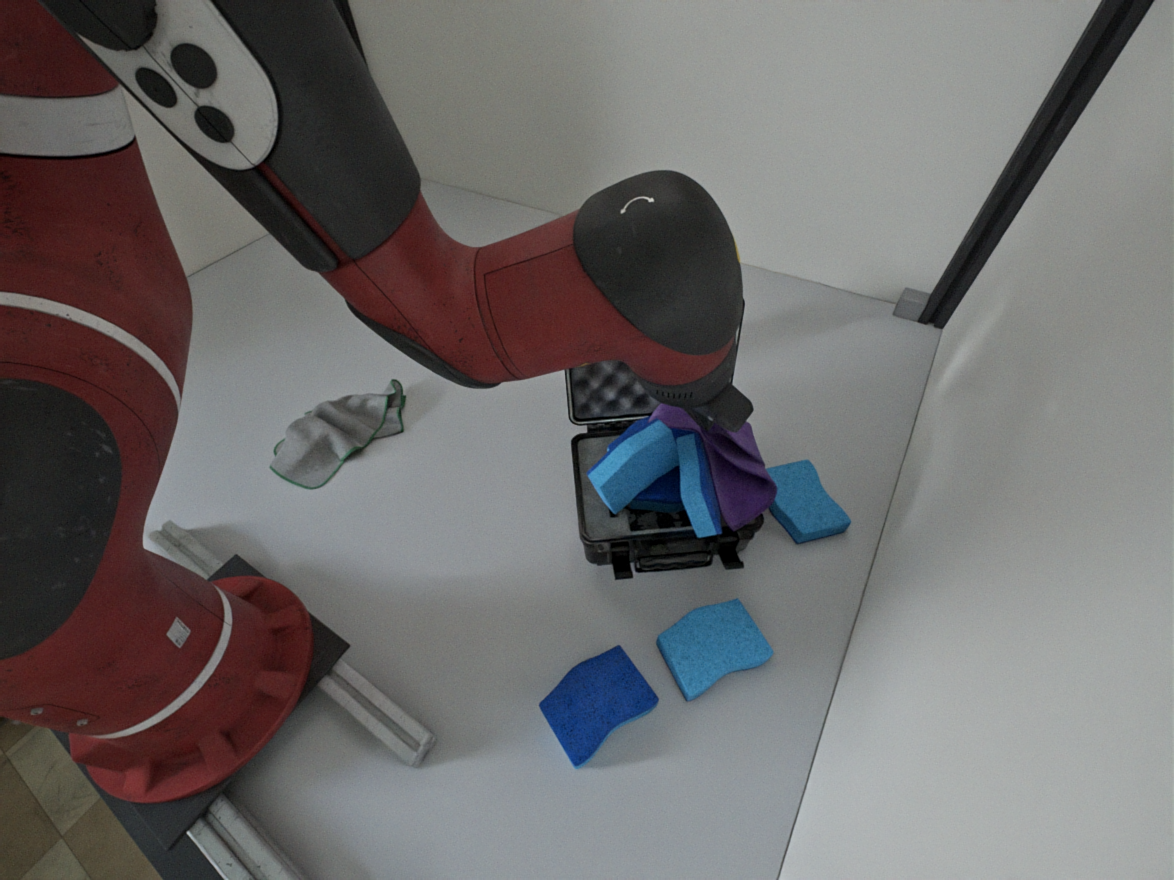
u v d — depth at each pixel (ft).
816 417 2.405
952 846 0.737
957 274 2.568
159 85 0.572
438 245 0.912
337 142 0.678
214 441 2.498
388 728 1.563
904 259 2.744
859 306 2.924
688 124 2.878
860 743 1.246
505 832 1.462
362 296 0.849
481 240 3.615
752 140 2.755
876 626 1.540
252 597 1.796
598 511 1.895
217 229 3.535
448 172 4.124
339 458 2.379
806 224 2.896
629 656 1.755
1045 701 0.687
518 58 3.158
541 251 0.888
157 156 3.105
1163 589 0.583
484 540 2.073
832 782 1.308
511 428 2.456
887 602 1.543
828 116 2.500
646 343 0.936
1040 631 0.765
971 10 2.015
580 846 1.434
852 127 2.478
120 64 0.566
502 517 2.138
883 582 1.679
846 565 1.927
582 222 0.855
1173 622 0.551
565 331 0.909
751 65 2.530
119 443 0.923
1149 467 0.698
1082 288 1.195
